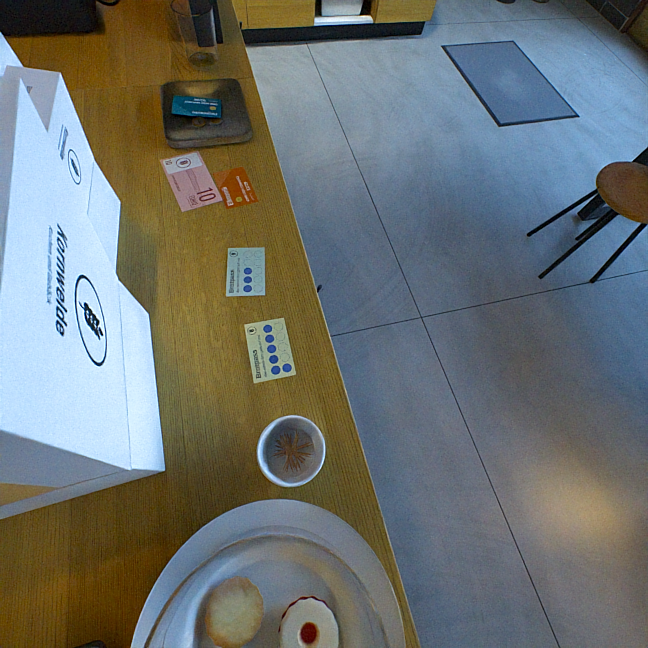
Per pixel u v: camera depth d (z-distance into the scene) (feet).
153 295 1.558
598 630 3.628
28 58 2.200
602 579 3.829
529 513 4.057
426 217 5.915
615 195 4.306
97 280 0.969
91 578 1.111
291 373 1.451
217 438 1.321
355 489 1.283
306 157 6.311
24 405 0.480
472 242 5.757
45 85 1.176
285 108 6.857
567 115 7.473
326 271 5.284
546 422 4.542
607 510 4.138
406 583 3.672
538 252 5.777
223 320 1.532
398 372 4.677
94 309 0.893
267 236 1.748
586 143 7.133
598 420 4.609
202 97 2.138
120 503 1.206
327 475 1.296
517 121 7.243
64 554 1.132
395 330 4.945
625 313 5.385
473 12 9.142
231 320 1.535
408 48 8.145
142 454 1.095
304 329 1.544
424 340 4.913
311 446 1.317
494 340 5.001
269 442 1.310
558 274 5.611
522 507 4.079
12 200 0.545
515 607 3.657
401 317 5.043
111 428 0.869
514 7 9.443
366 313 5.026
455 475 4.173
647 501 4.218
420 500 4.025
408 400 4.523
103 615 1.075
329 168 6.237
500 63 8.143
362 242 5.577
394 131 6.818
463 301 5.246
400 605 1.144
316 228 5.625
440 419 4.449
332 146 6.492
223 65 2.329
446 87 7.592
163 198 1.800
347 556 1.141
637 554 3.962
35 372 0.527
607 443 4.486
